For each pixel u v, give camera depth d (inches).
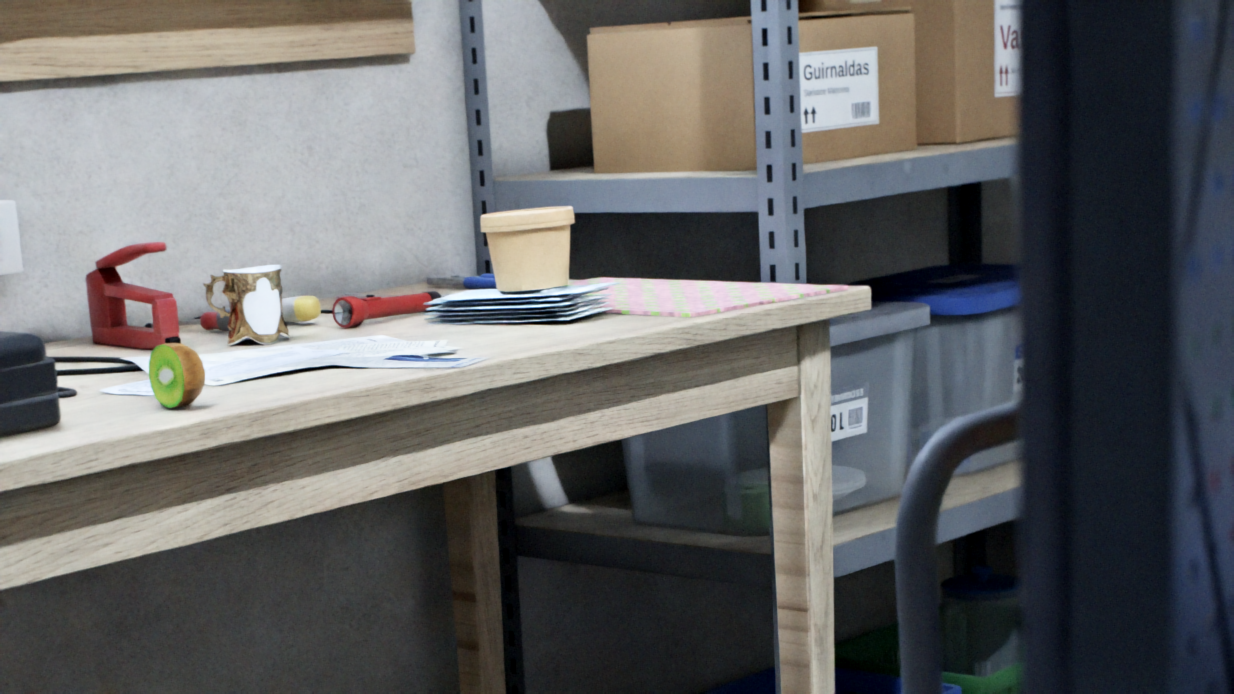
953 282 136.40
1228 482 31.72
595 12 128.61
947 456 56.11
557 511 129.89
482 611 122.87
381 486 88.04
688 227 136.45
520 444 93.07
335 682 121.33
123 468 79.48
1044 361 25.32
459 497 121.57
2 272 102.00
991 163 122.33
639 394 97.75
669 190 114.92
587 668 135.16
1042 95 24.63
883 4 126.79
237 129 112.19
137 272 109.13
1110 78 23.85
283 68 113.70
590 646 135.10
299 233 115.74
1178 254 24.08
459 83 122.08
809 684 108.96
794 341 104.70
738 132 115.14
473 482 121.06
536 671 132.11
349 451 86.67
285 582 118.03
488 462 91.92
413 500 123.61
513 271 100.66
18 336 78.59
